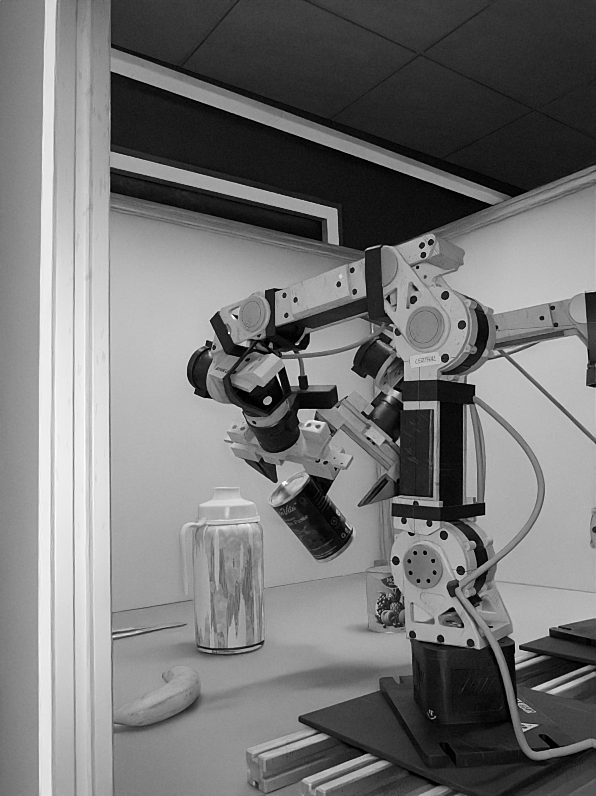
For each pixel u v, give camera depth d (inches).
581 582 55.66
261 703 31.37
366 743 22.79
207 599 40.65
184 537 40.25
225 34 79.46
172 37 79.62
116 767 24.81
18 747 12.85
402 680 28.29
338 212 88.74
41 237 12.88
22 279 13.81
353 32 79.98
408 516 25.19
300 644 42.01
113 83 80.26
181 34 79.14
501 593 56.15
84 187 13.79
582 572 55.63
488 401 63.89
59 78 13.43
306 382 36.32
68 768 12.06
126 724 28.38
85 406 13.28
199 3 73.94
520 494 60.69
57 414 12.68
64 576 12.42
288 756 22.99
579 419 56.42
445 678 23.38
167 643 43.42
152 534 56.94
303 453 33.94
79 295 13.47
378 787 21.46
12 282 14.44
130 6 73.94
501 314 36.69
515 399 61.51
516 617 47.06
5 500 14.19
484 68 88.15
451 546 24.34
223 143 88.68
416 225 109.14
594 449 55.25
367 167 104.03
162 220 60.59
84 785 12.45
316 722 24.91
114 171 71.56
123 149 71.52
